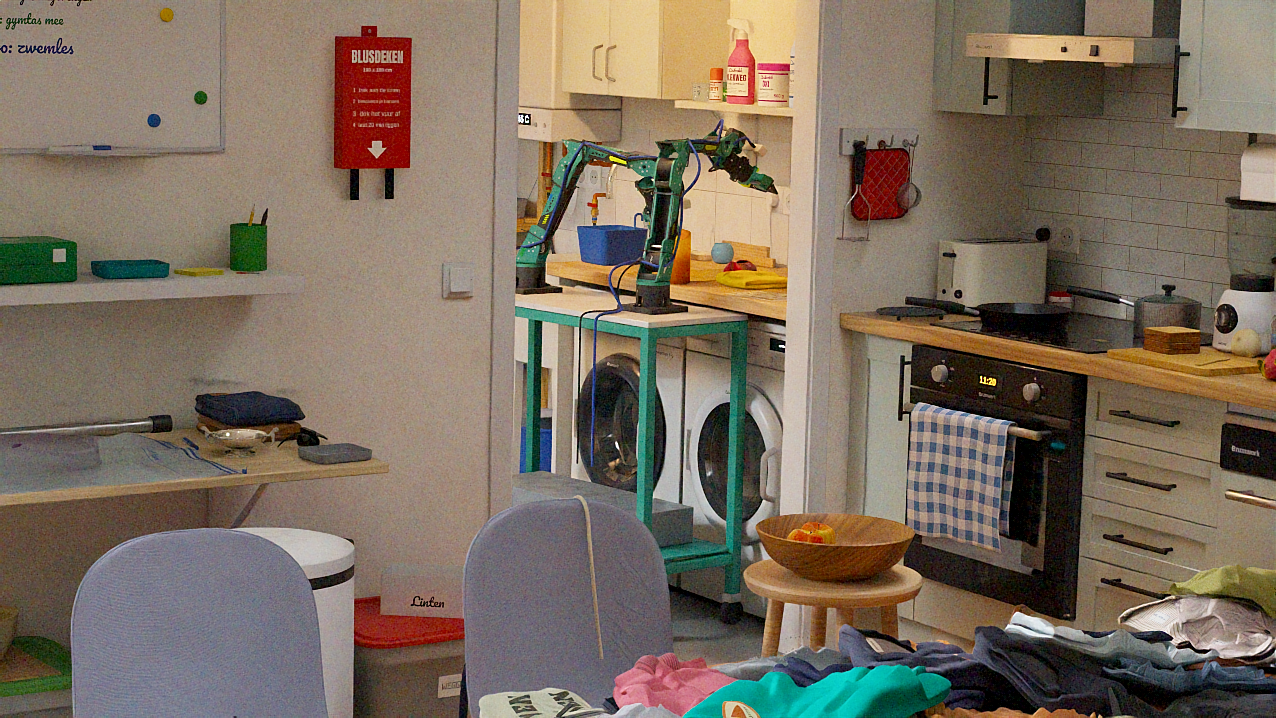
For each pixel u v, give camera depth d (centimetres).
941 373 634.1
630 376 756.4
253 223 572.5
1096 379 596.6
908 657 343.6
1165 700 355.4
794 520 492.8
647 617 458.5
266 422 557.2
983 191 692.7
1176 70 597.0
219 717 417.7
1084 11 664.5
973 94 664.5
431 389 607.4
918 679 314.7
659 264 701.6
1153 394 581.1
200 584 418.5
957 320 660.7
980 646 341.6
